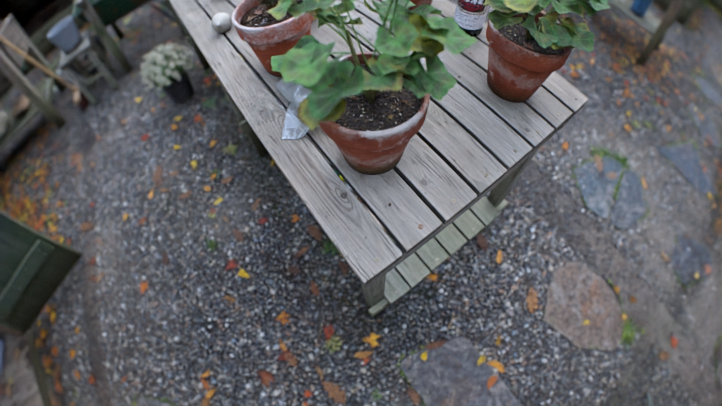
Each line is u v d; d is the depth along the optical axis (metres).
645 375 0.934
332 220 0.476
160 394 1.031
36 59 1.649
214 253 1.308
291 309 1.188
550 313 1.107
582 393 0.954
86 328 1.153
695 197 1.273
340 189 0.499
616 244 1.208
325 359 1.099
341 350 1.112
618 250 1.197
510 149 0.517
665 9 2.208
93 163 1.589
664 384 0.894
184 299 1.217
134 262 1.299
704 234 1.169
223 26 0.698
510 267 1.207
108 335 1.139
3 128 1.511
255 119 0.575
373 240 0.459
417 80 0.331
